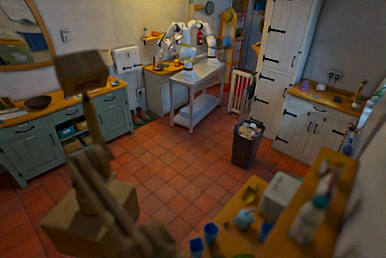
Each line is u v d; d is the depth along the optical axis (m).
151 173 2.539
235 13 4.005
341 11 2.221
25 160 2.166
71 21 2.351
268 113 3.034
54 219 0.990
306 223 0.541
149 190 2.334
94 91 2.475
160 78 3.182
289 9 2.304
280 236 0.620
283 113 2.694
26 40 2.134
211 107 3.662
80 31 2.465
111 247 1.032
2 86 2.158
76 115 2.404
